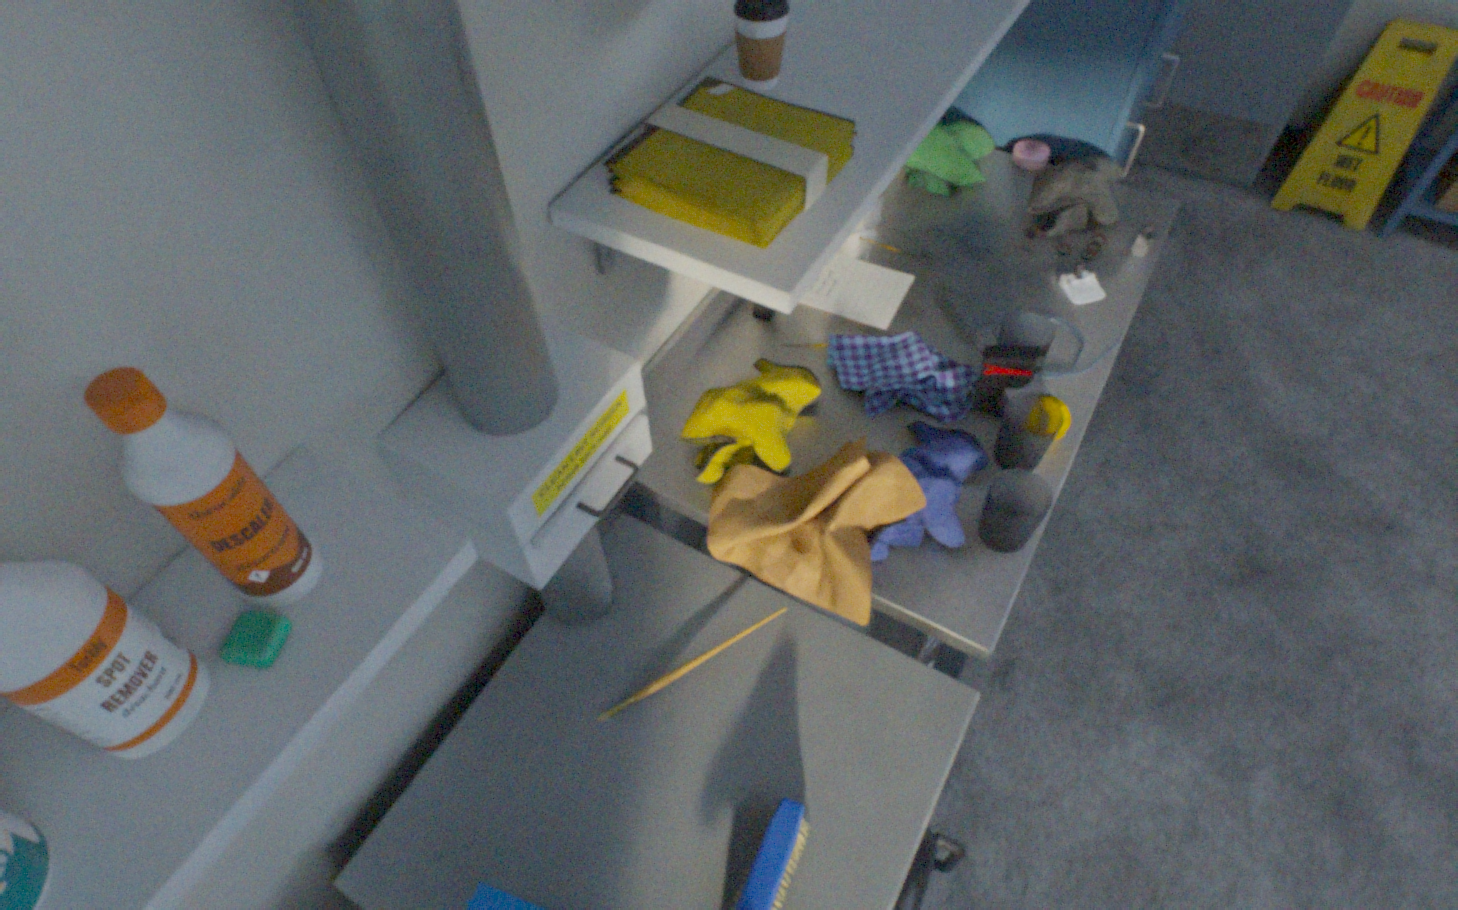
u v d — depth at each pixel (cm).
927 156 166.0
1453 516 221.2
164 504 52.4
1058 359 137.7
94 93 49.8
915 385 132.7
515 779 103.5
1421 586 209.0
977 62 110.2
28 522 56.4
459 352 73.0
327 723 60.7
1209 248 289.4
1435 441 236.3
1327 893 168.2
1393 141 275.6
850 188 92.0
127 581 64.9
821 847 97.9
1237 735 187.8
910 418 130.9
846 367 136.5
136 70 51.3
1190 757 185.1
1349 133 280.2
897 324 143.7
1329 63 296.5
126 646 52.1
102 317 55.4
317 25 50.8
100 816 55.3
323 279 69.7
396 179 58.9
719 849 98.1
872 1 118.7
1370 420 241.5
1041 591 210.9
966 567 114.5
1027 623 205.7
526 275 72.5
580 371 87.1
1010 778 183.4
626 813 100.8
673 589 119.1
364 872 97.5
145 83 52.0
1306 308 270.2
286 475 72.2
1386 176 281.1
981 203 163.6
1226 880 170.1
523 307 72.7
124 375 48.9
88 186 51.5
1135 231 157.2
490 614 117.4
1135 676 196.7
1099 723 190.2
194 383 63.2
